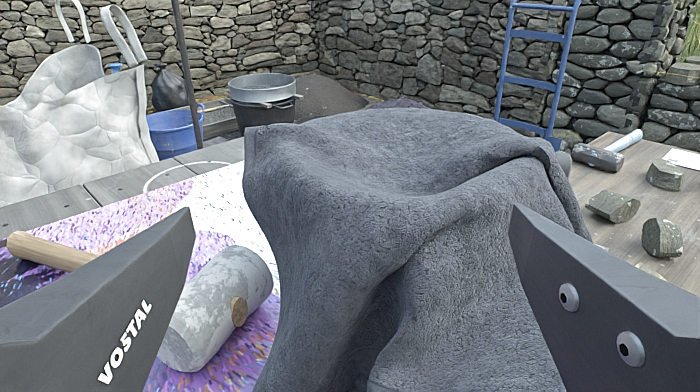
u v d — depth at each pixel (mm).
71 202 693
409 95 4066
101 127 1850
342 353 315
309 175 302
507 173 296
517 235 121
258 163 366
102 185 741
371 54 4199
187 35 4121
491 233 273
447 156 353
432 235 268
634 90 2724
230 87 3047
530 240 112
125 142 1937
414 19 3763
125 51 1834
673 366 72
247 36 4401
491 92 3434
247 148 375
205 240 592
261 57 4518
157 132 2699
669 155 1199
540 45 3053
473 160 333
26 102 2352
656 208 965
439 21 3610
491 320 276
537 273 110
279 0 4431
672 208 964
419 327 260
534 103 3185
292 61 4685
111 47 3885
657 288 84
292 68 4722
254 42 4441
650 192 1028
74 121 1797
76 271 93
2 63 3621
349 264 271
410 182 355
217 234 604
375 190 314
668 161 1077
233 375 401
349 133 394
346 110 3834
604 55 2818
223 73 4430
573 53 2948
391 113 420
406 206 268
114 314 92
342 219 278
